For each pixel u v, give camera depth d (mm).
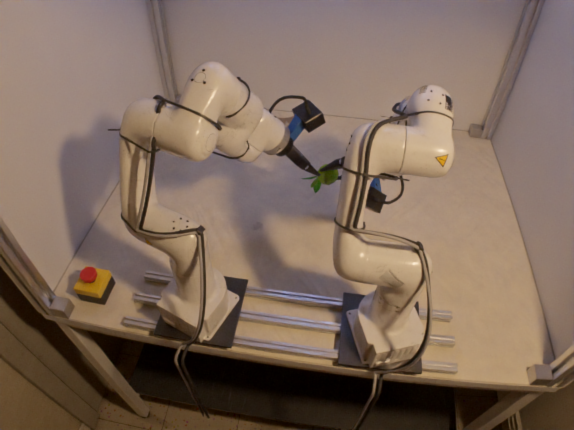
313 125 892
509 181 1232
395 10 1198
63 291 967
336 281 1002
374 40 1279
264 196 1208
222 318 890
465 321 921
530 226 1063
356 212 653
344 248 676
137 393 1434
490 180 1268
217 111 638
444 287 989
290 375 1476
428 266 662
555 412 882
